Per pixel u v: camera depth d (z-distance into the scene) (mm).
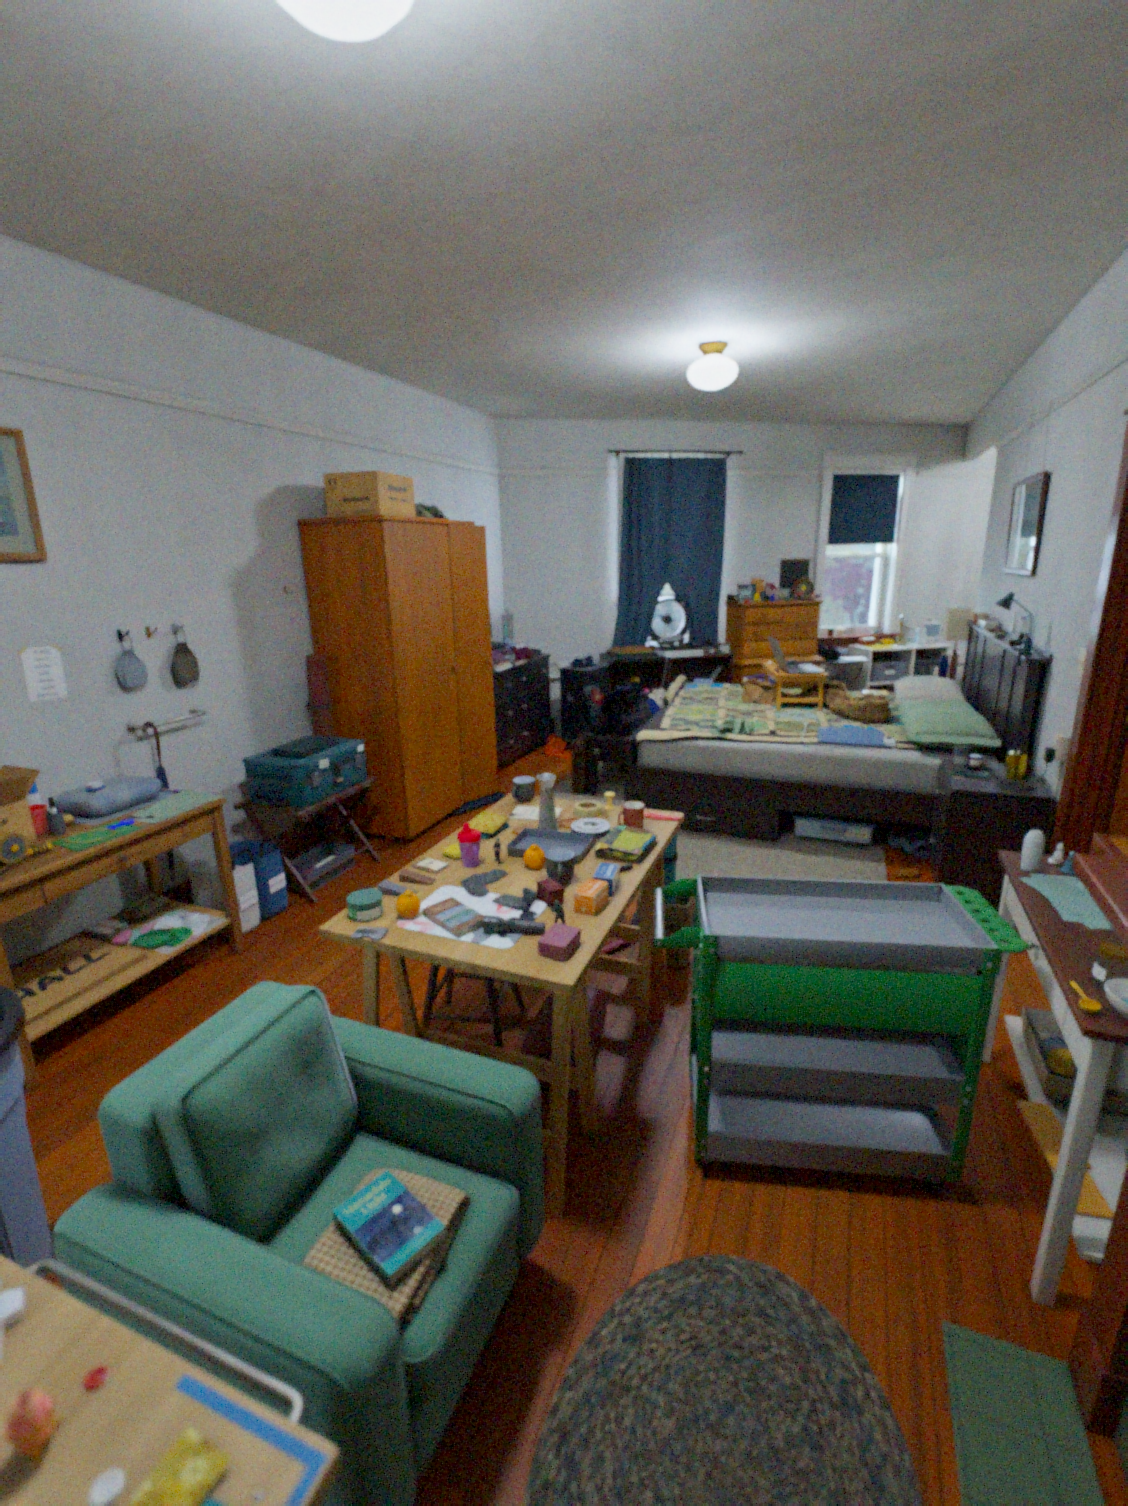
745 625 6847
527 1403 1450
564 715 6302
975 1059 1745
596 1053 2474
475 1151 1527
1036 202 2489
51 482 2776
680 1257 1746
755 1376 1483
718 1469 1334
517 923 1840
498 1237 1379
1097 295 3226
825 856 4019
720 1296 1647
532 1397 1460
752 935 1742
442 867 2250
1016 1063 2376
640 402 5625
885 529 7109
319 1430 1014
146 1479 663
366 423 4503
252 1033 1382
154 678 3266
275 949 3188
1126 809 2855
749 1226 1823
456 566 4485
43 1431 676
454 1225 1360
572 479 6341
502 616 6288
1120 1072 1432
